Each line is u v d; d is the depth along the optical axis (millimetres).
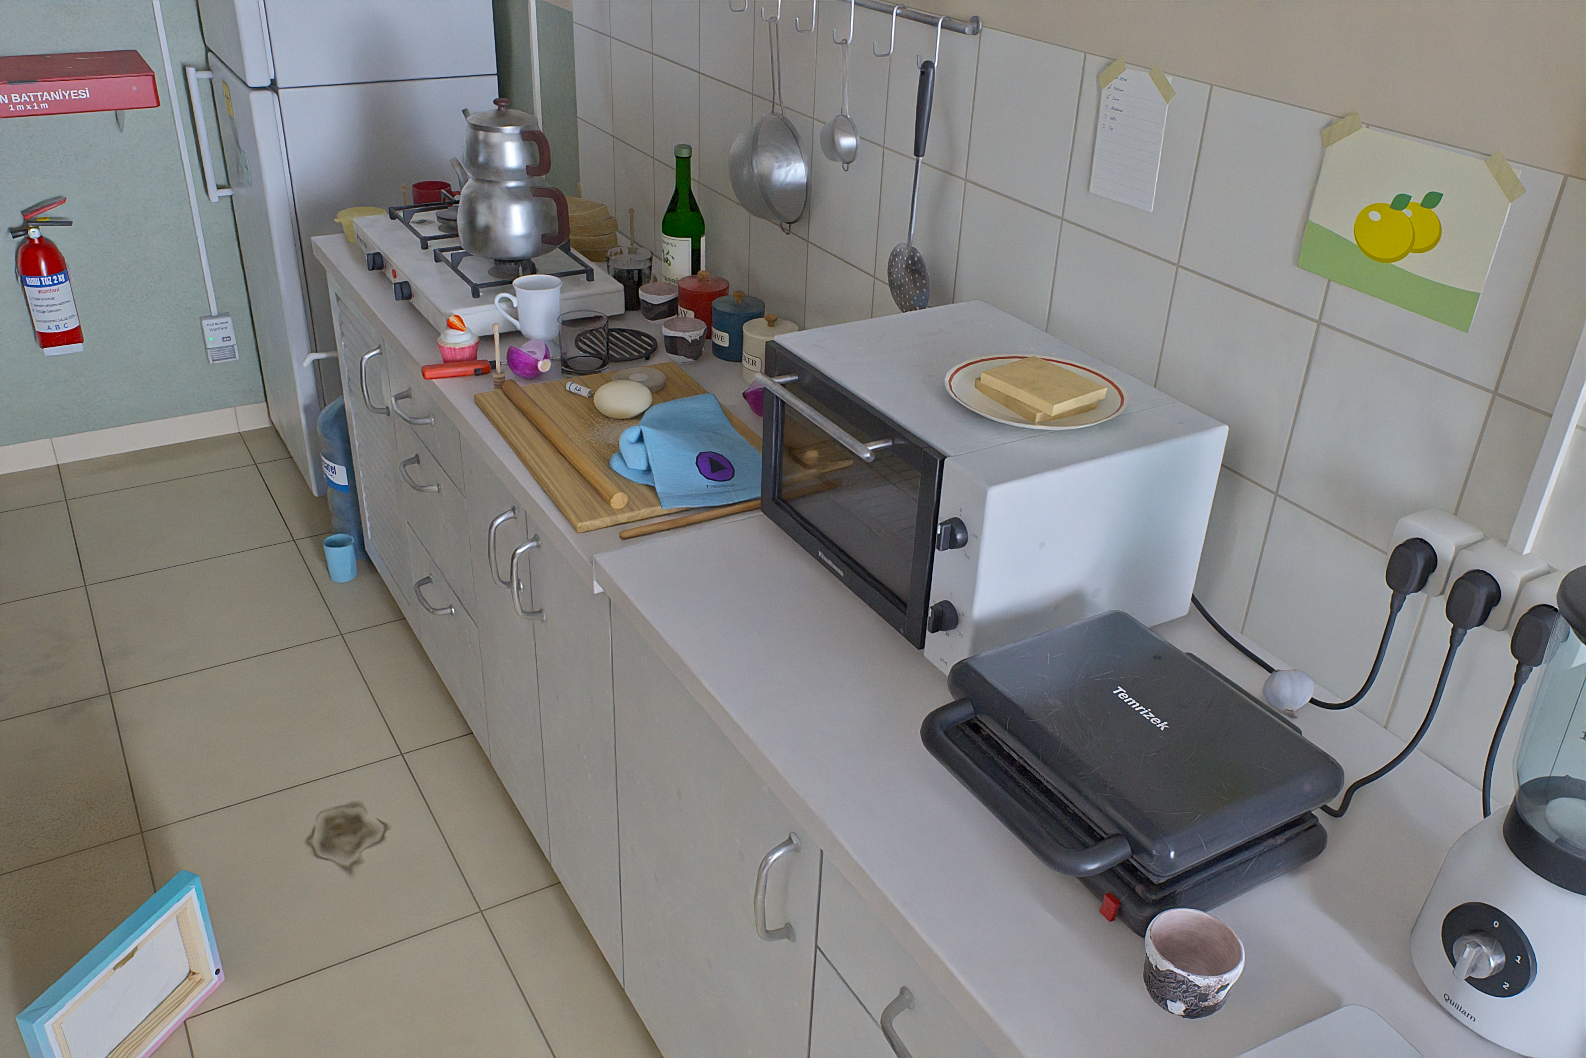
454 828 2452
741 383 2160
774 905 1424
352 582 3180
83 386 3601
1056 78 1596
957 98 1767
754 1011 1550
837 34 1978
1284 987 1071
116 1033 1963
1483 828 1037
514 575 1884
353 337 2732
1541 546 1193
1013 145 1691
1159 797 1088
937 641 1399
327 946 2195
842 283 2122
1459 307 1208
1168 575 1470
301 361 3275
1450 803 1278
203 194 3541
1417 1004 1061
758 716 1357
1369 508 1344
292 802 2497
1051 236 1667
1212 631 1528
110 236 3471
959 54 1743
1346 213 1289
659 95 2545
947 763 1166
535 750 2164
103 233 3459
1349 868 1194
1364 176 1263
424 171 3222
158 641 2937
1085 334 1653
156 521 3399
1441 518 1255
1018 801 1198
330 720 2716
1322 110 1288
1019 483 1276
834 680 1417
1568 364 1134
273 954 2176
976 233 1796
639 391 1977
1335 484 1374
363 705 2764
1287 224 1353
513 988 2134
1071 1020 1034
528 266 2381
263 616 3039
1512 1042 1007
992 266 1782
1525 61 1109
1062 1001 1050
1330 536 1394
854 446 1370
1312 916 1141
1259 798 1095
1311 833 1167
